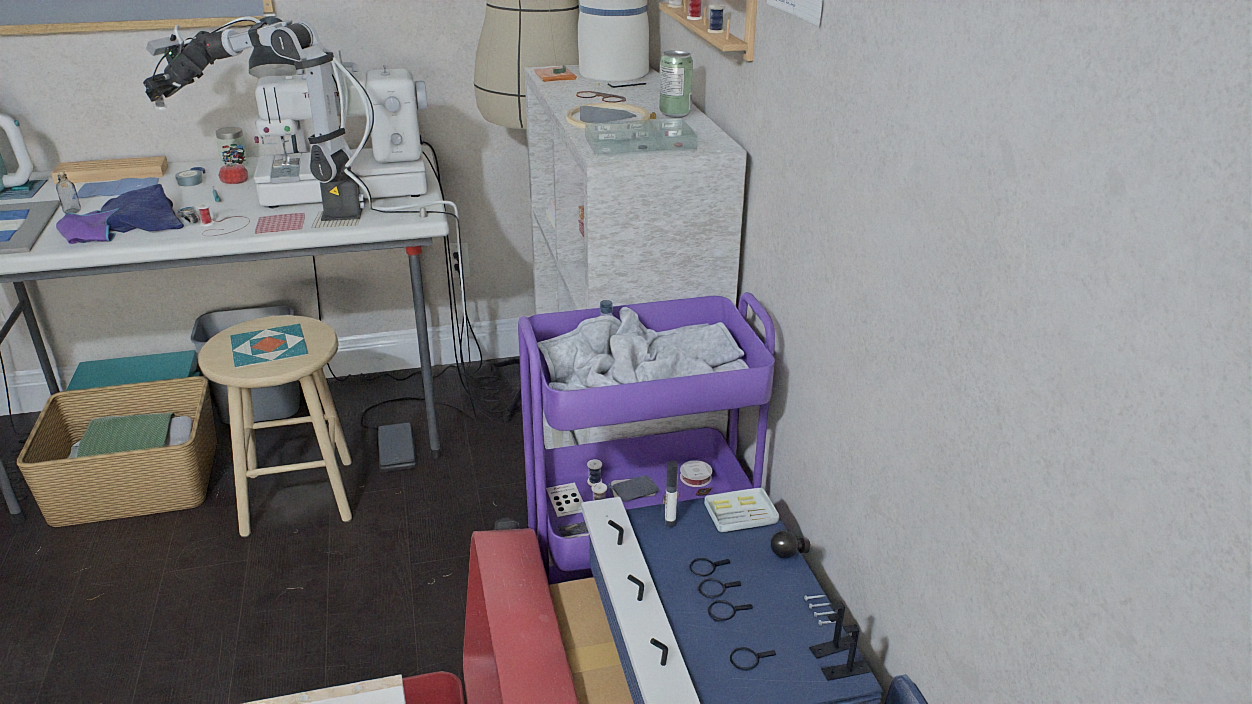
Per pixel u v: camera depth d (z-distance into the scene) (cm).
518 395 288.7
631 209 176.7
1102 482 96.4
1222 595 83.2
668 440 201.5
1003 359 110.3
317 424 233.4
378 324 304.1
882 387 139.7
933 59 117.3
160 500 246.1
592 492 195.2
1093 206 93.2
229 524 244.7
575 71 228.1
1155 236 86.0
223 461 268.0
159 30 249.5
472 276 304.0
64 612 217.9
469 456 270.9
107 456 235.5
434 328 308.8
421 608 219.8
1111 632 97.6
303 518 247.0
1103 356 94.2
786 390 176.3
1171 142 83.0
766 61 168.1
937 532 129.1
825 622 144.9
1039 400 104.7
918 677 139.0
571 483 197.6
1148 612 92.1
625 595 147.9
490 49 246.0
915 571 136.3
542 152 239.2
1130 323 90.2
